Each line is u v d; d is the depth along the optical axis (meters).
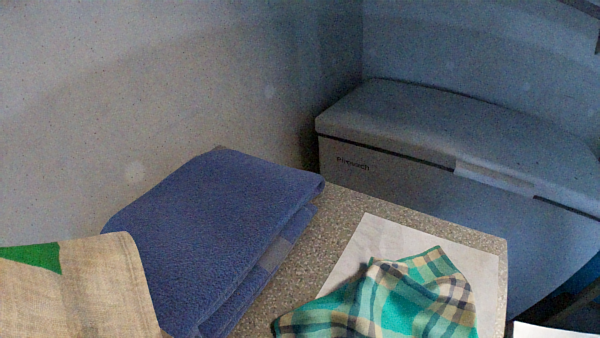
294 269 0.263
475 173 0.499
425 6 0.831
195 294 0.169
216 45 0.414
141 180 0.353
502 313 0.185
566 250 0.455
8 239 0.124
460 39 0.838
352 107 0.766
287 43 0.609
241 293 0.212
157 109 0.348
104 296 0.056
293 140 0.797
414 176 0.645
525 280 0.604
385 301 0.208
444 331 0.176
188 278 0.180
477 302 0.204
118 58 0.251
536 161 0.491
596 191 0.364
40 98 0.156
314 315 0.187
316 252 0.282
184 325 0.146
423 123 0.664
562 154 0.515
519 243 0.554
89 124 0.241
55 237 0.205
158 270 0.180
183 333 0.142
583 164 0.466
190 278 0.181
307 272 0.259
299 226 0.290
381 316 0.197
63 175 0.214
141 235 0.214
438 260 0.251
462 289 0.199
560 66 0.618
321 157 0.795
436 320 0.193
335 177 0.815
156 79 0.327
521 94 0.805
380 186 0.734
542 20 0.567
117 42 0.239
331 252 0.281
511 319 0.798
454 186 0.591
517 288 0.643
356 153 0.708
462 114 0.726
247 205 0.275
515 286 0.644
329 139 0.731
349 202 0.350
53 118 0.183
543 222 0.474
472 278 0.229
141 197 0.275
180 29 0.329
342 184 0.817
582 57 0.522
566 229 0.432
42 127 0.169
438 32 0.874
